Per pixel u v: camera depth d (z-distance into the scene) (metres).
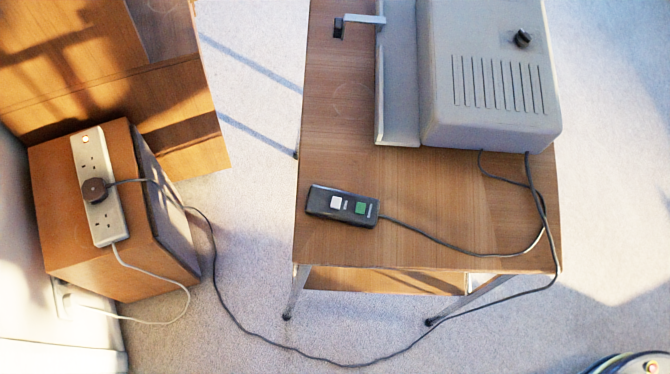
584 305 1.657
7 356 0.819
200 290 1.627
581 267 1.697
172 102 1.195
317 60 0.838
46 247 1.047
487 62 0.732
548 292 1.667
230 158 1.760
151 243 1.066
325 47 0.846
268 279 1.647
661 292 1.677
